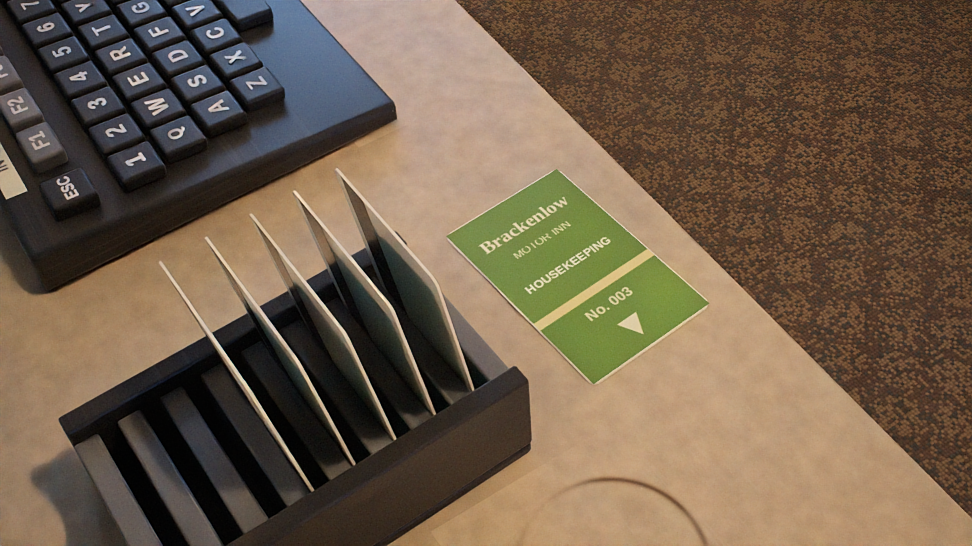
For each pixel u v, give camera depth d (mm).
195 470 388
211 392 374
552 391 408
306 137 472
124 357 426
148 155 455
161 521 377
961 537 366
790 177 1503
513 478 387
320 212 465
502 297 434
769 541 369
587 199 461
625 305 428
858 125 1555
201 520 345
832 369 1320
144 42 501
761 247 1434
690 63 1647
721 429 395
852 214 1460
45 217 442
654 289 432
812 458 386
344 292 375
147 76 486
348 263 335
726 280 434
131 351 428
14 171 458
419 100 502
